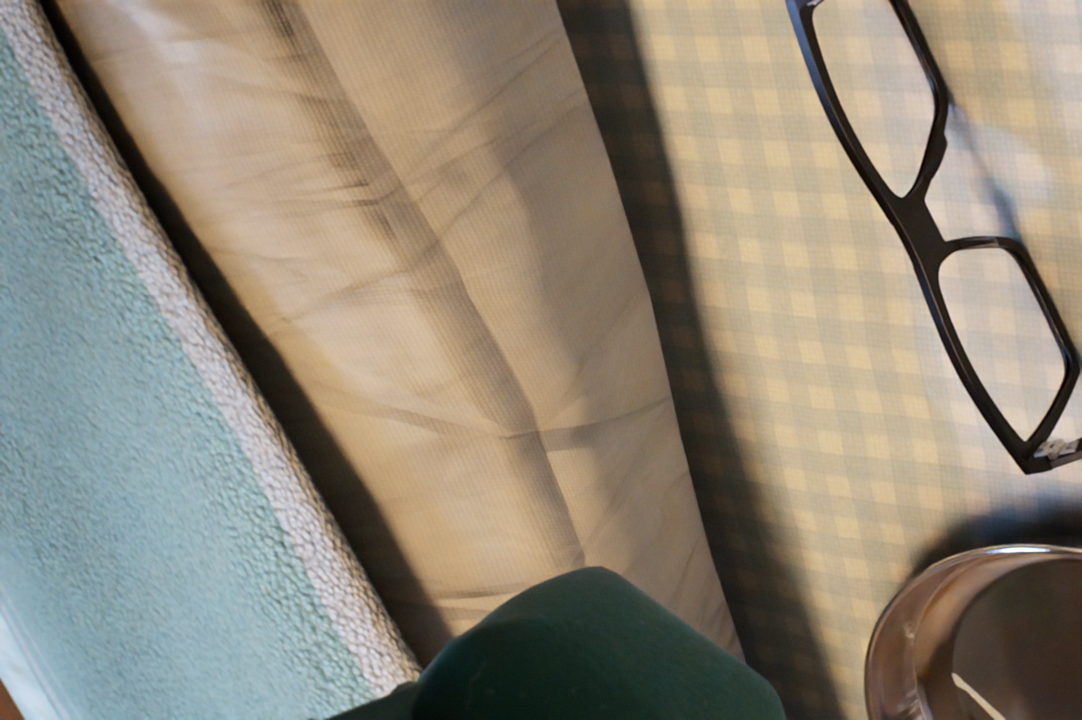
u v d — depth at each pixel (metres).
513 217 0.514
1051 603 0.587
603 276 0.550
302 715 0.554
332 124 0.464
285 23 0.451
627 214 0.600
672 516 0.588
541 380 0.524
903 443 0.588
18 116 0.489
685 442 0.633
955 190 0.533
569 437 0.537
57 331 0.543
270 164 0.475
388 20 0.475
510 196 0.513
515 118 0.514
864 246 0.559
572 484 0.535
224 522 0.532
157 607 0.602
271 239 0.488
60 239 0.508
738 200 0.573
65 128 0.479
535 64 0.516
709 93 0.558
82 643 0.649
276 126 0.469
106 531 0.600
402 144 0.481
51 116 0.480
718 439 0.625
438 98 0.489
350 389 0.509
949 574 0.595
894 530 0.607
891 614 0.593
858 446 0.596
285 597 0.527
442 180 0.493
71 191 0.492
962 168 0.528
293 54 0.456
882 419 0.587
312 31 0.457
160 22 0.463
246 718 0.591
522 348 0.518
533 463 0.519
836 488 0.609
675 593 0.587
